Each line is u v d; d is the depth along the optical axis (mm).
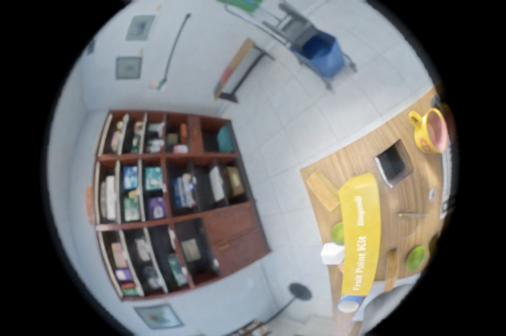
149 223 877
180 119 1653
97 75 513
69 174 463
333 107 890
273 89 1393
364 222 132
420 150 112
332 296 261
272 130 1462
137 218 887
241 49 1178
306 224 1151
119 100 1114
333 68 653
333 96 870
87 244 421
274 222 1491
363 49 492
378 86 527
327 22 619
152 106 1583
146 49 740
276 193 1460
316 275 983
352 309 130
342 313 188
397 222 161
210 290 1114
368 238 122
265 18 833
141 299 436
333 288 271
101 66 465
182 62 1160
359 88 668
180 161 1461
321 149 1026
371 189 128
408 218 133
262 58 1440
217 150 2100
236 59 1266
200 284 884
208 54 1191
